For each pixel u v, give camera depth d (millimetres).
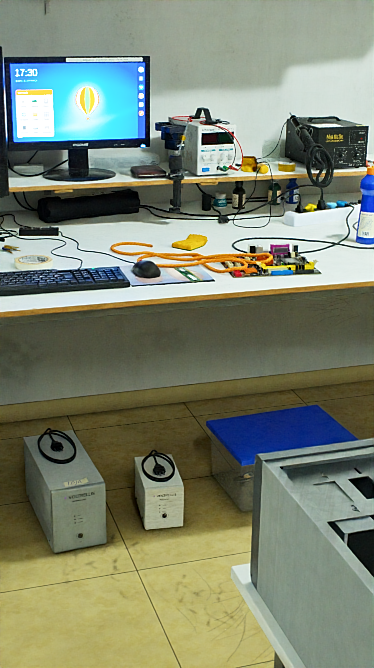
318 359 3746
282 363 3702
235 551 2664
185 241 2765
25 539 2706
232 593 2477
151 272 2446
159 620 2367
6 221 3035
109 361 3477
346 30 3315
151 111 3207
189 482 3033
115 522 2800
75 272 2427
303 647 1024
